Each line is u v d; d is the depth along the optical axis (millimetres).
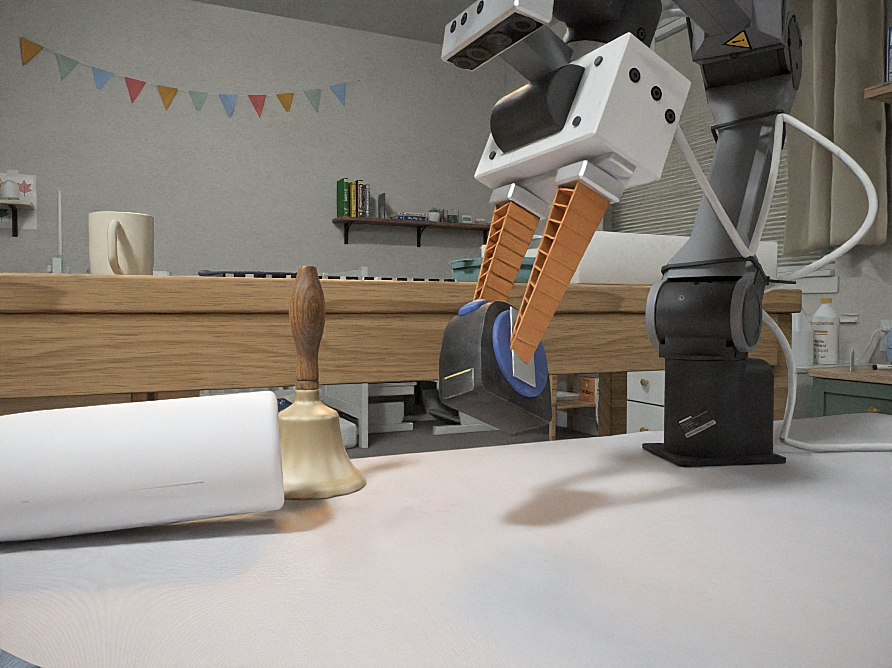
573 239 416
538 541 399
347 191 4301
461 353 401
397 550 383
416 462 601
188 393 696
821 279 2744
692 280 663
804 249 2780
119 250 947
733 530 420
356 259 4509
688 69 3435
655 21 467
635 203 3792
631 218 3831
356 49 4464
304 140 4345
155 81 3981
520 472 567
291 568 356
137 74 3942
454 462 601
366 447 3648
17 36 3697
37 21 3732
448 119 4747
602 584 337
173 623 294
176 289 677
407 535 408
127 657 265
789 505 473
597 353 892
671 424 619
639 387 2986
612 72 399
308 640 279
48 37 3756
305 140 4348
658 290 629
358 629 289
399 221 4431
